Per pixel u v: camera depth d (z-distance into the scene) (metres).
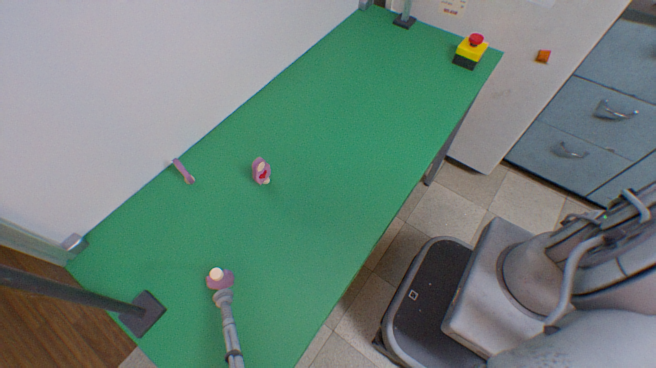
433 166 1.447
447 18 1.084
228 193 0.680
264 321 0.544
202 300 0.562
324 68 0.898
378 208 0.659
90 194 0.594
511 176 1.623
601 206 1.513
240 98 0.805
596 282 0.192
